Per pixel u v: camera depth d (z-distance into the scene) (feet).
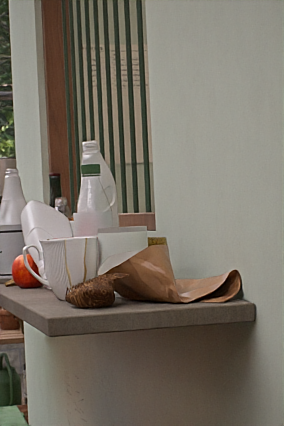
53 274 4.972
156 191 5.956
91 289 4.482
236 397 4.793
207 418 5.229
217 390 5.055
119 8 11.369
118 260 4.928
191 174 5.300
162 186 5.830
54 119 9.724
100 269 4.817
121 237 5.017
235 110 4.630
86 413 8.253
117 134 11.329
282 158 4.134
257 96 4.365
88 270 4.984
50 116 9.715
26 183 10.790
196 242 5.271
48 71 9.714
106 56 7.826
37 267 5.985
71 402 8.868
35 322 4.568
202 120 5.088
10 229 6.502
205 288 4.659
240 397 4.740
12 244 6.502
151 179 11.445
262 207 4.367
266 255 4.348
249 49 4.429
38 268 5.988
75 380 8.644
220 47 4.785
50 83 9.718
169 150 5.664
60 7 9.750
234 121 4.649
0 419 10.016
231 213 4.744
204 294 4.604
